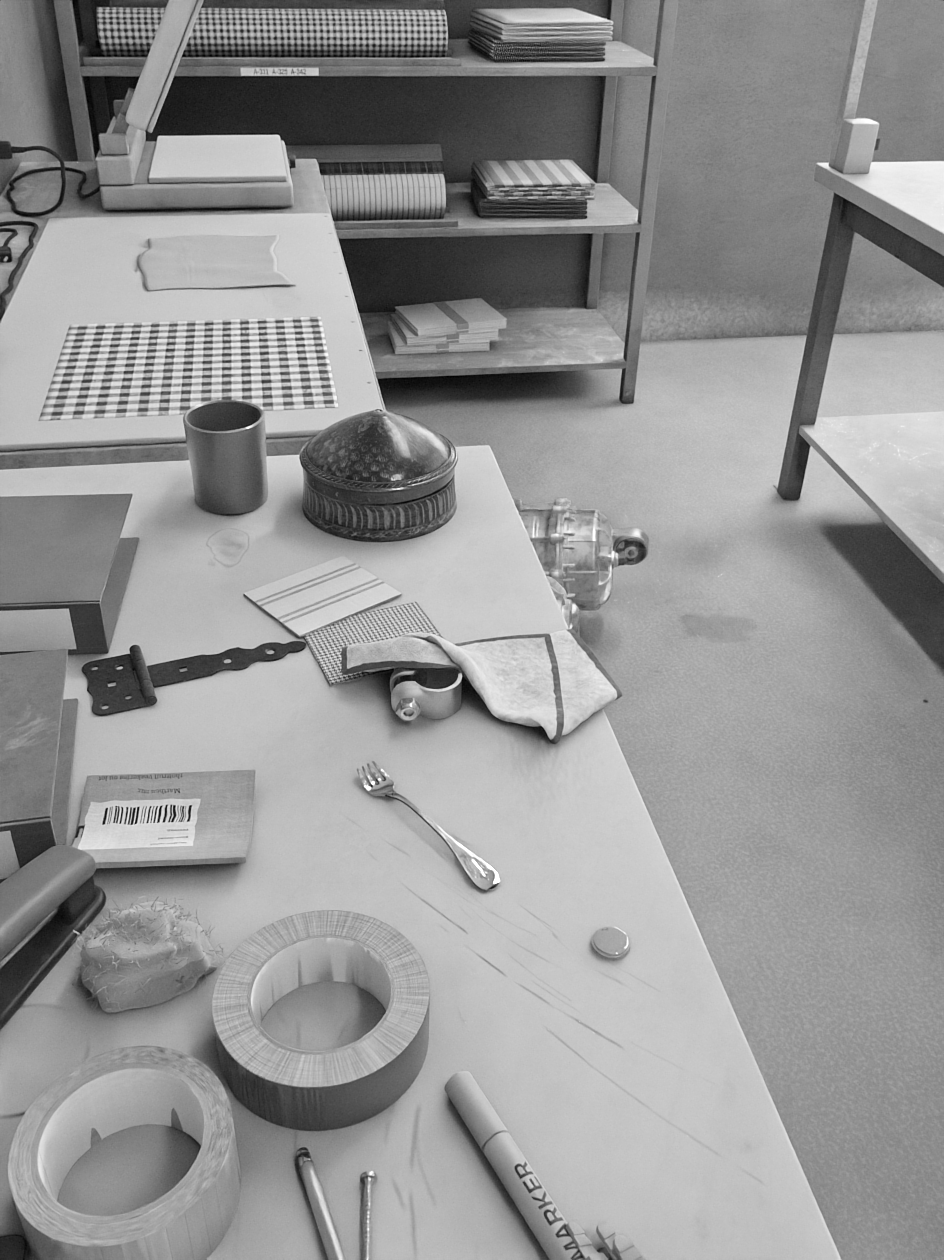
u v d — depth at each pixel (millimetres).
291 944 672
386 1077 613
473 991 694
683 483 3265
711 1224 580
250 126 3590
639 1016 682
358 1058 610
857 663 2556
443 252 3906
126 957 658
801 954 1874
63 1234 519
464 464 1286
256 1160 602
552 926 738
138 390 1485
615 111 3749
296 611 1026
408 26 3084
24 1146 554
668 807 2155
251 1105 621
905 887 2002
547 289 4038
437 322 3642
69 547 1015
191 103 3527
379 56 3123
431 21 3092
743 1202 590
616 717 2375
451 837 802
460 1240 570
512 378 3880
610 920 743
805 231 4080
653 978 706
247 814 808
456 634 1008
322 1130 616
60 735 877
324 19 3049
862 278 4215
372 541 1137
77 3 3334
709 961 718
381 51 3107
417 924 736
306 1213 579
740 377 3939
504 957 716
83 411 1427
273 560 1104
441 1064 652
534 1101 634
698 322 4202
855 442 2995
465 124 3693
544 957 717
